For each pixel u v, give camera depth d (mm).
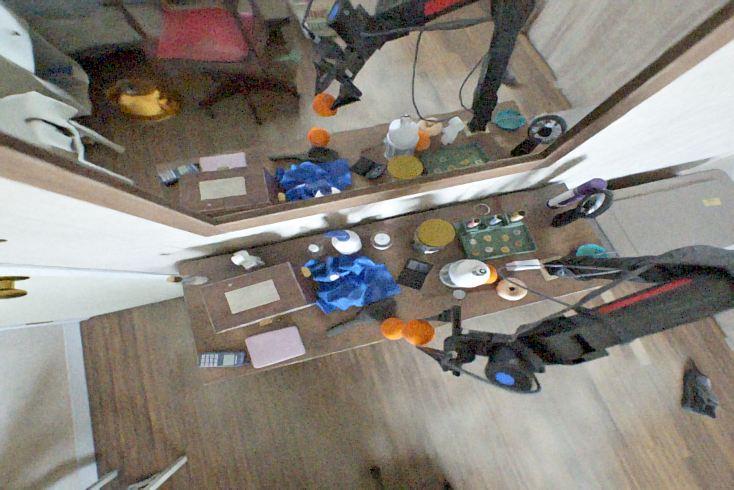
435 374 1397
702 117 539
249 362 633
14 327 1132
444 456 1305
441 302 689
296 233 706
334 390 1366
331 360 1402
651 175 1070
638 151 679
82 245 462
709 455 1335
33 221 349
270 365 642
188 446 1289
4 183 266
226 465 1274
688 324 1494
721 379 1426
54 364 1258
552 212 760
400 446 1311
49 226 371
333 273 635
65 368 1293
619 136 538
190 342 1406
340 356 1408
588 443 1335
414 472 1286
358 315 661
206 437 1300
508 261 721
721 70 370
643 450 1333
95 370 1362
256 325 664
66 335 1339
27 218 339
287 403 1346
